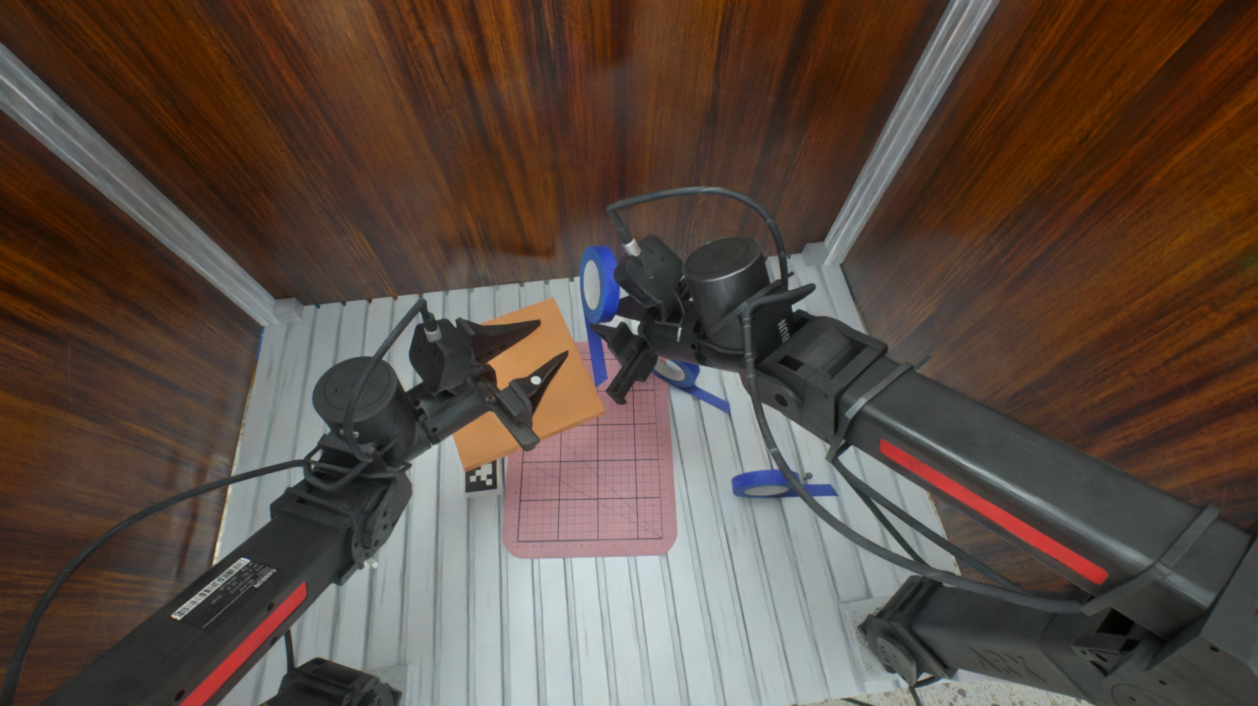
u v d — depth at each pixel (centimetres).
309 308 83.1
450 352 42.4
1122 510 26.6
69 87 49.3
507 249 77.5
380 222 69.5
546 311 80.4
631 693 59.9
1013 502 28.6
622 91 56.9
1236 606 22.6
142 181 58.4
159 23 45.5
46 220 50.4
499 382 75.2
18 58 46.6
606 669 61.1
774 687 60.1
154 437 59.8
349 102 54.1
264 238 69.5
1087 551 26.5
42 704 26.2
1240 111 33.2
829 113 62.9
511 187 67.0
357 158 60.2
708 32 52.3
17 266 47.3
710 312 41.6
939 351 64.6
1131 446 42.5
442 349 42.1
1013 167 50.8
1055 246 47.2
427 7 47.1
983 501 30.5
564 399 74.0
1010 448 30.2
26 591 45.1
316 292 80.8
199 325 68.6
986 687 129.4
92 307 54.1
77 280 52.8
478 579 65.4
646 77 55.8
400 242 73.4
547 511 68.7
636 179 68.4
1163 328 39.1
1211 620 22.5
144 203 58.5
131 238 59.7
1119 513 26.5
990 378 56.8
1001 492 29.0
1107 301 43.1
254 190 62.4
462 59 51.6
